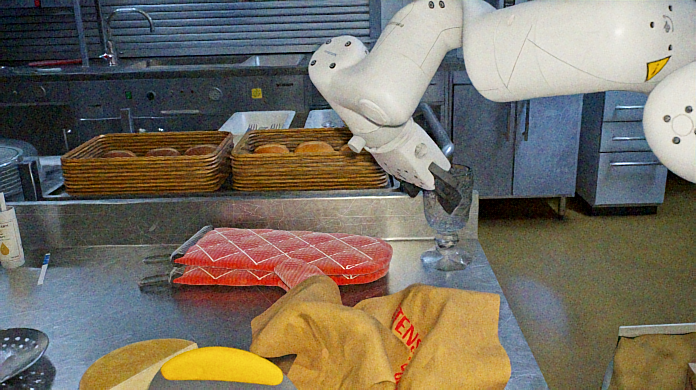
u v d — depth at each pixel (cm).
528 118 328.8
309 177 120.5
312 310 69.4
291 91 332.9
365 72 67.4
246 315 84.6
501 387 64.2
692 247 316.6
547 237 334.3
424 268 97.0
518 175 344.0
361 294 89.4
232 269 93.8
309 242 96.5
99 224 107.7
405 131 80.5
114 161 119.8
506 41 53.3
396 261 99.8
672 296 268.8
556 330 245.5
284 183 121.3
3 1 349.1
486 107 332.5
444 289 73.2
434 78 330.0
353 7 387.6
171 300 89.4
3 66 346.3
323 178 120.9
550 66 50.8
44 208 106.9
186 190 121.5
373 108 67.3
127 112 168.4
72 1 348.7
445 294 72.0
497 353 65.1
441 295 72.3
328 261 89.7
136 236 108.4
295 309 70.7
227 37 393.8
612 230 340.9
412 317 76.1
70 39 395.1
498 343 67.8
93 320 84.6
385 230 107.6
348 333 66.7
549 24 50.1
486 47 55.0
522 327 248.3
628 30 45.8
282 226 107.5
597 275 289.9
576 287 279.2
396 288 90.9
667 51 47.7
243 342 78.2
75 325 83.4
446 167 85.5
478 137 337.6
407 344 75.8
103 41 384.6
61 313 86.7
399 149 80.2
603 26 46.5
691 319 250.4
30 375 72.7
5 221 99.1
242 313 85.2
